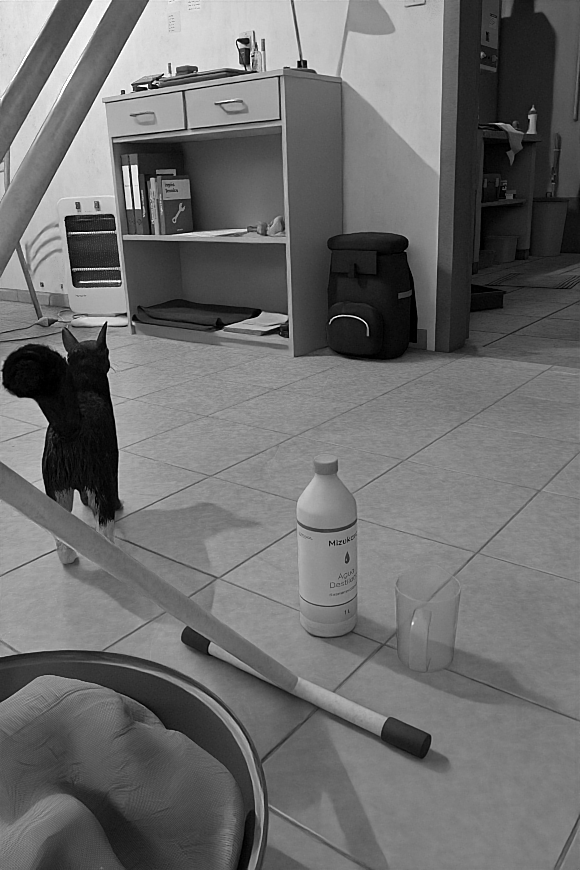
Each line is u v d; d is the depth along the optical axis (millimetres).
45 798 523
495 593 1098
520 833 692
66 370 1015
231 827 543
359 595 1108
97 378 1363
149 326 3042
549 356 2488
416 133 2430
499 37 5437
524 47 5365
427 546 1246
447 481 1507
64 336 1428
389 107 2462
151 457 1704
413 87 2389
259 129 2493
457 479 1515
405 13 2332
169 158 2969
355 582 999
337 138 2574
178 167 3016
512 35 5391
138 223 2943
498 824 703
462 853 674
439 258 2502
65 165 3593
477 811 719
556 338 2755
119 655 764
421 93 2378
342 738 824
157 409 2068
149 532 1336
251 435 1826
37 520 545
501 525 1309
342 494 954
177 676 735
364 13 2417
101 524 1178
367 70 2471
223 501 1454
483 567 1172
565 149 5401
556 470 1539
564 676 909
